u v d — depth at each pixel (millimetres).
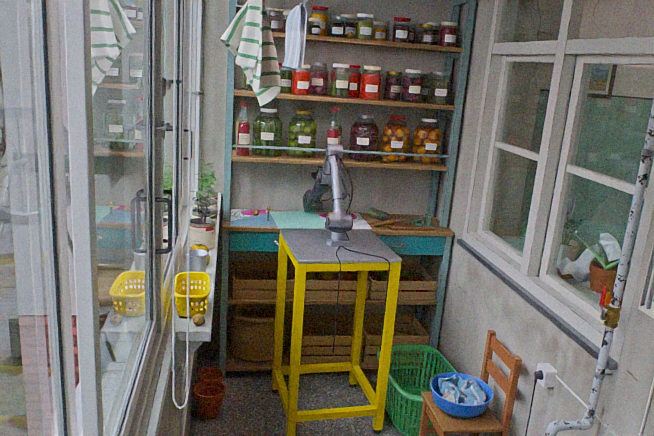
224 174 2889
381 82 3152
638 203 1641
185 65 2592
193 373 2906
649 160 1608
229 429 2688
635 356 1702
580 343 1925
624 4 3252
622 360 1758
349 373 3126
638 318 1695
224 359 3067
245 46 1837
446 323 3180
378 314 3490
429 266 3473
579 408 1964
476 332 2797
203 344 3398
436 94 2984
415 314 3535
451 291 3123
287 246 2632
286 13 2773
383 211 3196
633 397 1704
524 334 2347
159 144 1360
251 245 2922
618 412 1767
